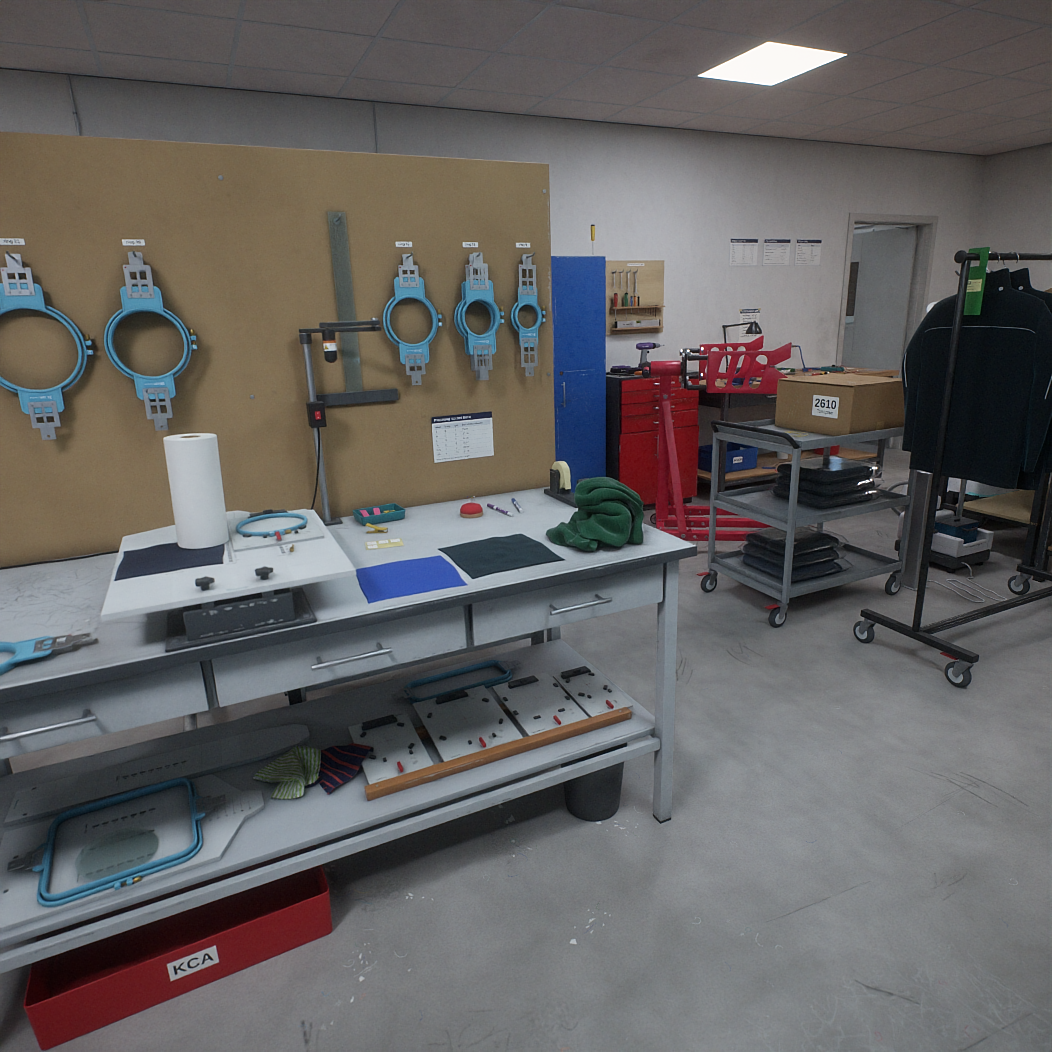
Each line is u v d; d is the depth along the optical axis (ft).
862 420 10.522
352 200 6.494
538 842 6.554
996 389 8.313
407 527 6.740
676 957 5.345
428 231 6.853
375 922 5.750
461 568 5.578
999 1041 4.659
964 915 5.618
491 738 6.356
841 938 5.454
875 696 8.769
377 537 6.466
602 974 5.229
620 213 16.669
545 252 7.418
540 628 5.579
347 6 9.551
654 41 11.193
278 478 6.817
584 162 15.981
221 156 5.972
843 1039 4.707
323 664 4.727
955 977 5.109
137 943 5.623
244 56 11.204
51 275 5.674
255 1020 4.978
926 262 21.402
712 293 18.339
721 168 17.543
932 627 9.427
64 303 5.756
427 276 6.954
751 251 18.528
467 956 5.416
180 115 12.552
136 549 5.309
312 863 5.248
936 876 6.007
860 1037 4.716
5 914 4.681
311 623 4.681
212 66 11.593
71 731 4.283
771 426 11.771
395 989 5.171
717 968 5.244
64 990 5.245
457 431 7.482
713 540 11.937
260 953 5.395
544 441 7.962
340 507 7.146
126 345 6.012
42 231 5.581
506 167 7.025
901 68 12.934
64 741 4.280
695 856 6.320
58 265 5.678
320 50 11.069
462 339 7.263
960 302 8.127
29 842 5.331
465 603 5.115
